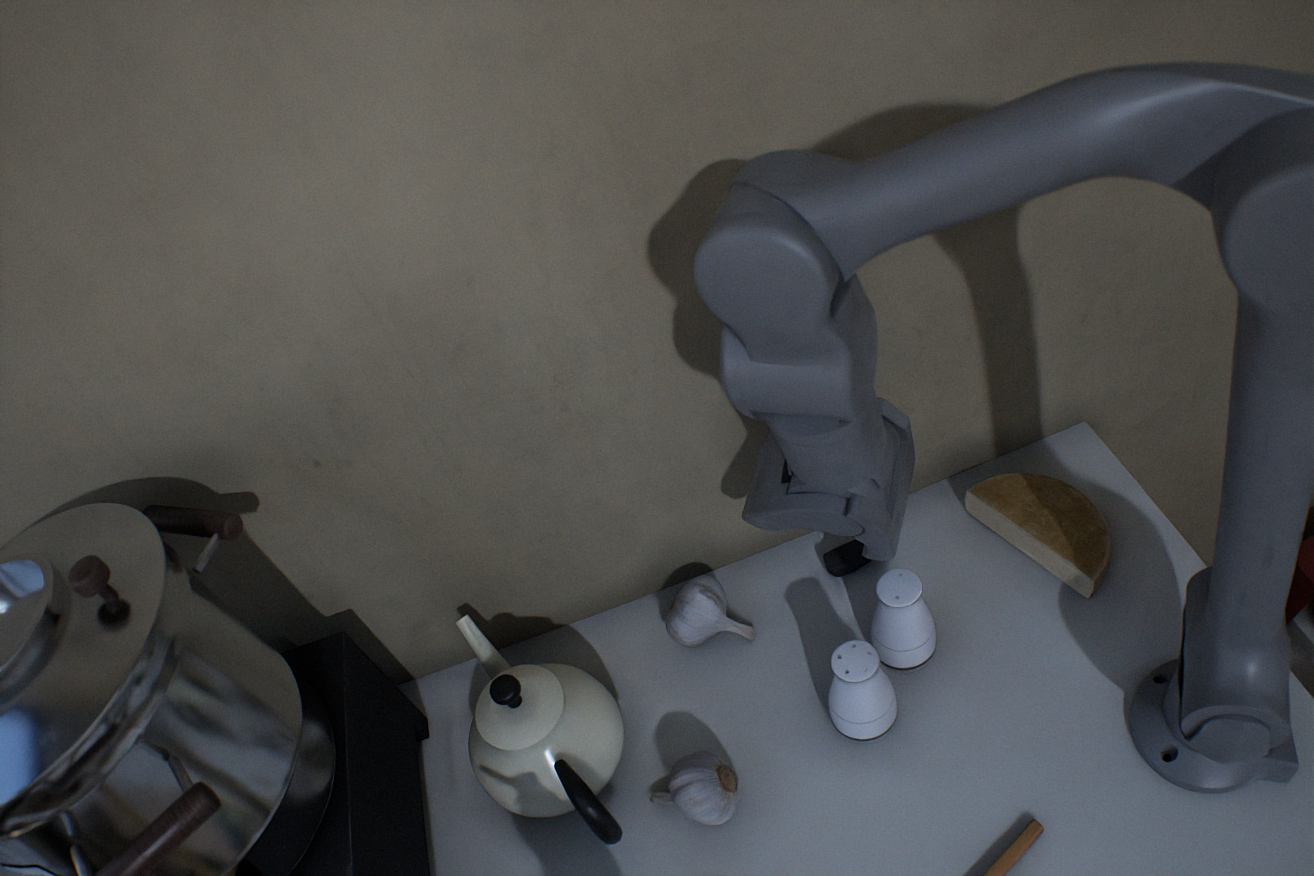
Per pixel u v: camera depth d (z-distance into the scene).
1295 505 0.388
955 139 0.338
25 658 0.419
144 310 0.513
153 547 0.480
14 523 0.587
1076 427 0.809
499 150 0.509
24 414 0.534
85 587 0.428
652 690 0.745
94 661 0.422
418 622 0.764
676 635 0.735
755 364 0.449
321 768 0.567
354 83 0.461
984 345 0.712
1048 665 0.661
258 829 0.506
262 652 0.559
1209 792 0.555
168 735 0.445
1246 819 0.538
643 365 0.640
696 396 0.672
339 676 0.647
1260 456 0.374
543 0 0.457
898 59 0.528
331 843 0.551
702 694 0.730
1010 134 0.321
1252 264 0.293
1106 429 0.830
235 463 0.606
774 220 0.381
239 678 0.509
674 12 0.479
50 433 0.549
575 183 0.535
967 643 0.695
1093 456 0.782
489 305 0.577
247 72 0.440
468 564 0.731
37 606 0.457
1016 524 0.723
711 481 0.736
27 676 0.418
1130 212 0.655
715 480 0.737
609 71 0.493
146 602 0.449
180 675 0.457
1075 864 0.555
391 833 0.612
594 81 0.495
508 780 0.644
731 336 0.454
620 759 0.708
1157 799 0.566
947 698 0.668
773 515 0.598
